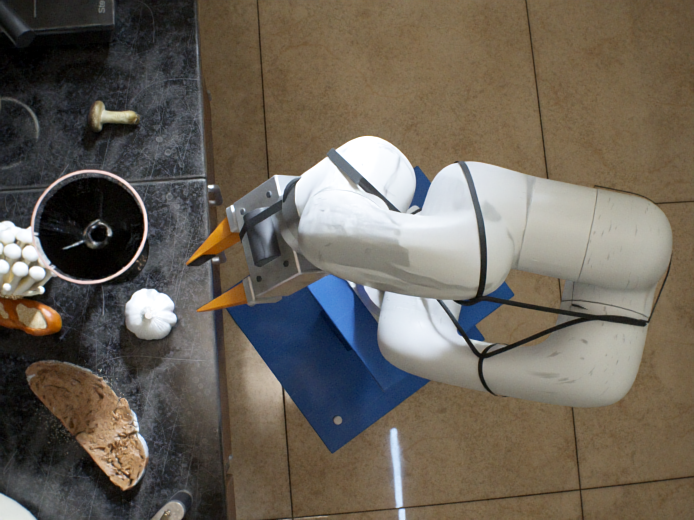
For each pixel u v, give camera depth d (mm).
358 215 702
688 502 1906
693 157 2020
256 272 846
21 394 1010
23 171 1047
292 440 1853
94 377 1004
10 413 1006
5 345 1016
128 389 1022
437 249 688
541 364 790
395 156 749
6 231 956
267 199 832
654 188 2001
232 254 1897
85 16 1016
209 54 1955
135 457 999
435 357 860
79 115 1062
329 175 739
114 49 1077
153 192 1057
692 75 2050
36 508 994
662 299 1966
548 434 1901
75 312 1029
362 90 1974
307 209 727
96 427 999
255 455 1842
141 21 1085
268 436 1850
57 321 1006
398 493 1856
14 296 995
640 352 781
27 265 970
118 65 1075
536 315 1935
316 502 1839
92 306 1031
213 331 1040
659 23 2061
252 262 850
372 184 727
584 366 768
